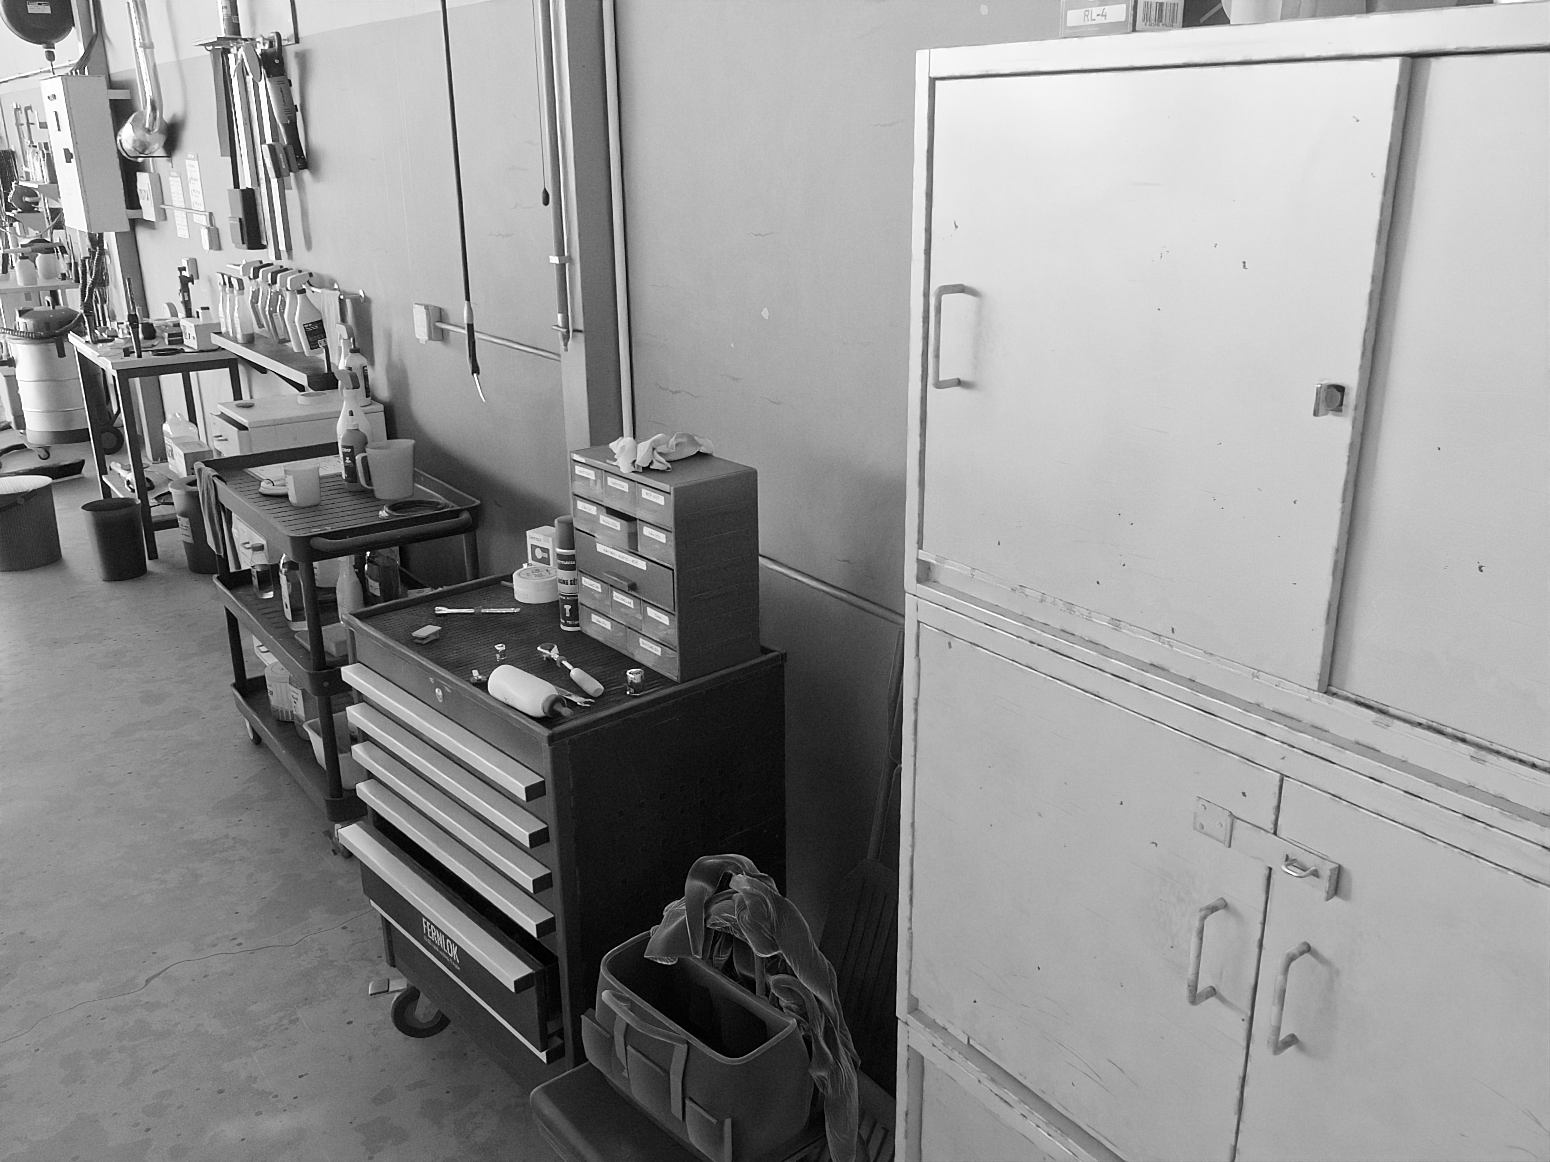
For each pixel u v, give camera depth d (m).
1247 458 1.144
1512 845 1.013
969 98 1.325
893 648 2.360
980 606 1.458
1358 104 1.003
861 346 2.266
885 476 2.282
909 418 1.487
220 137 4.928
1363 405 1.060
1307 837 1.167
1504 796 1.032
